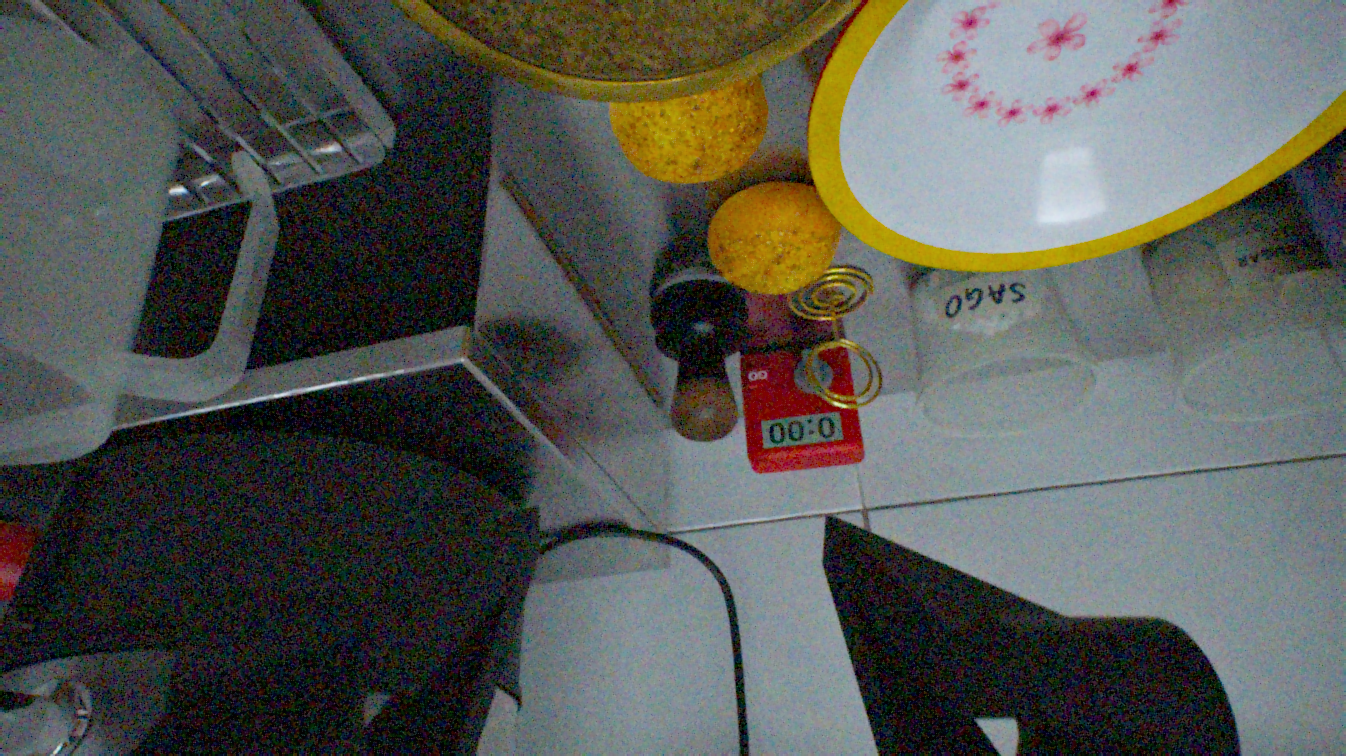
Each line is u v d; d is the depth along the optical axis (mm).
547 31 326
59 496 398
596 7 317
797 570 619
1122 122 416
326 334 580
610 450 537
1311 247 448
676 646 621
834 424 556
